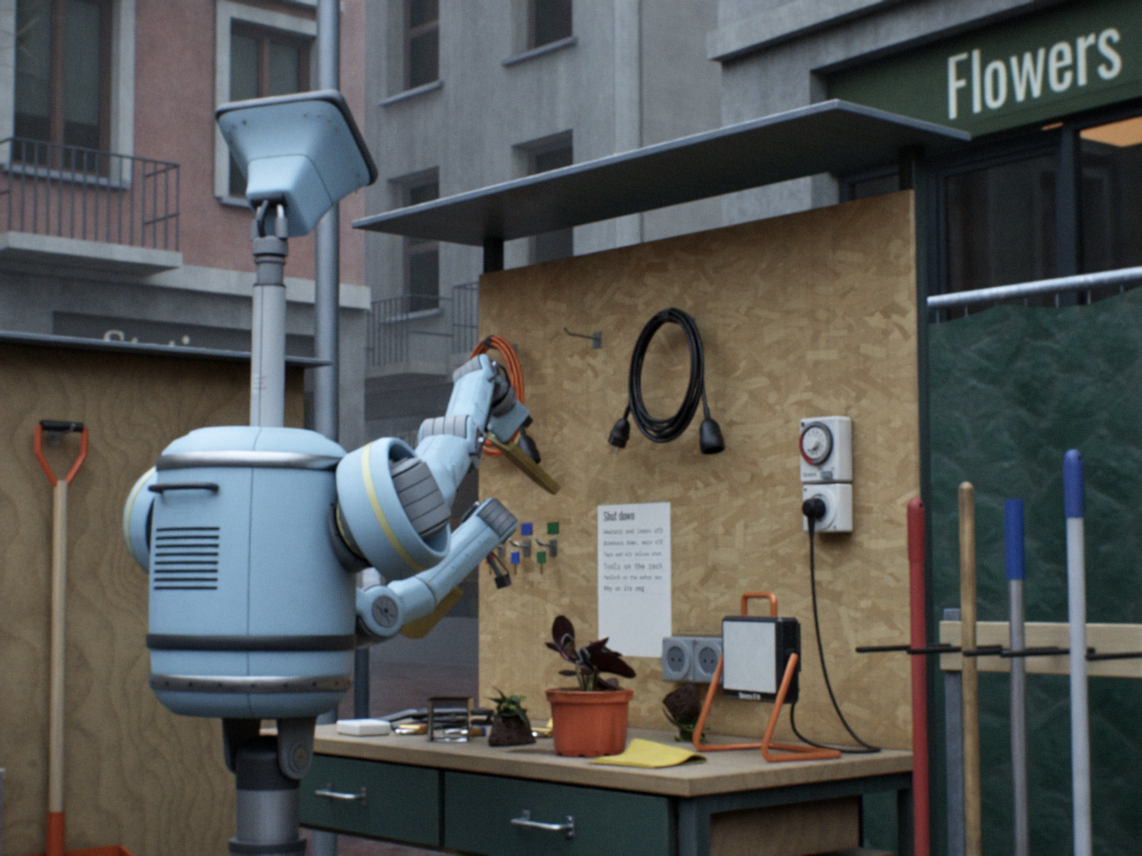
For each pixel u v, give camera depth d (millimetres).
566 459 3905
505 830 3121
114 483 4352
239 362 4592
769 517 3470
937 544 5296
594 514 3832
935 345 5341
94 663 4292
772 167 3448
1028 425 5118
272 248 2978
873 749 3163
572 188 3627
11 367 4200
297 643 2796
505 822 3122
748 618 3141
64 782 4227
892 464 3259
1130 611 4825
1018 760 2822
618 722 3127
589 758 3094
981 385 5225
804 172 3492
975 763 2889
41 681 4204
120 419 4372
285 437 2848
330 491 2866
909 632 3215
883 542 3266
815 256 3413
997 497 5171
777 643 3058
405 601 3364
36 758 4186
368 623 3292
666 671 3575
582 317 3887
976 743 2893
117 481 4357
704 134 3236
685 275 3664
